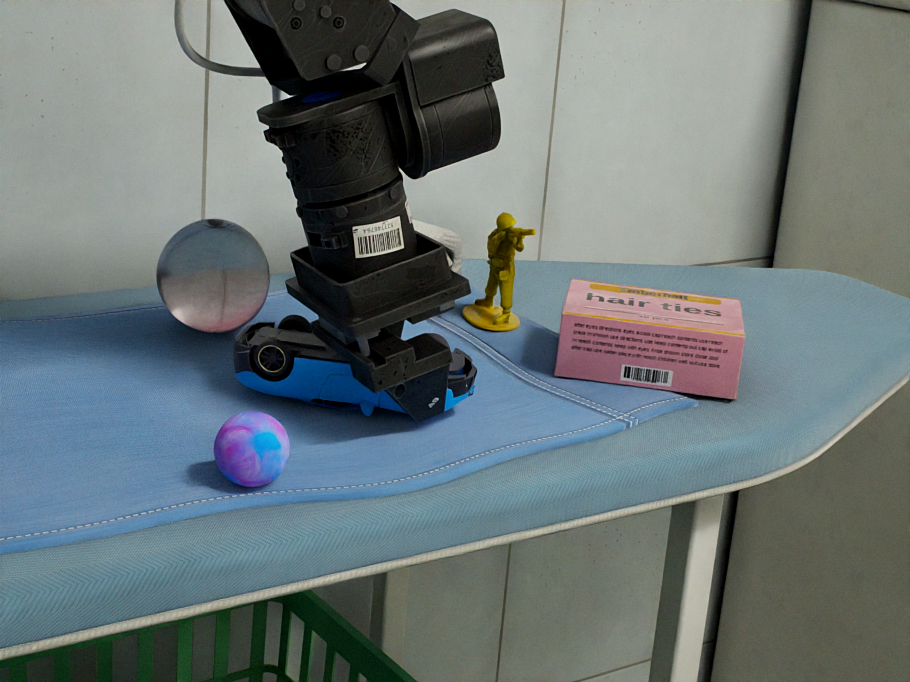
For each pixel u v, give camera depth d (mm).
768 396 911
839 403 927
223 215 1063
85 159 994
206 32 1014
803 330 1046
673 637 891
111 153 1003
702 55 1269
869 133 1265
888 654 1310
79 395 817
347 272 781
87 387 829
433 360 763
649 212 1289
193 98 1023
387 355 754
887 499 1292
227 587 670
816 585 1373
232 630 1177
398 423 815
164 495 704
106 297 988
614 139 1243
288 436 787
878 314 1098
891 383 1016
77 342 894
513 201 1203
